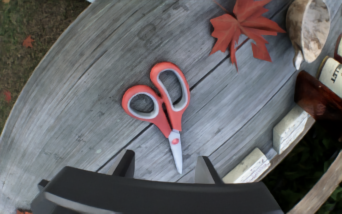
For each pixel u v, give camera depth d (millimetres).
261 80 288
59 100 175
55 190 55
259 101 317
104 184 66
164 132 246
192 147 307
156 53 194
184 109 237
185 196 65
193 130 284
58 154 210
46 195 51
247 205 59
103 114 208
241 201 62
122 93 203
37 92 159
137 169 285
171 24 181
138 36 176
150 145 265
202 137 303
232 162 406
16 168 189
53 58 150
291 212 723
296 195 971
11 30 572
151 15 168
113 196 60
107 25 157
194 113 265
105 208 53
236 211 56
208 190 70
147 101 222
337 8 289
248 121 339
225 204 61
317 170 1275
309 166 1373
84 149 223
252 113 328
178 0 169
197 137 297
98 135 220
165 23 178
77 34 149
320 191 672
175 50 200
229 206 59
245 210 56
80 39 153
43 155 200
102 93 193
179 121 246
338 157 689
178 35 191
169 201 62
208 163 123
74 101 184
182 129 273
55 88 167
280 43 260
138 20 166
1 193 194
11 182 195
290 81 333
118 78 192
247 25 204
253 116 338
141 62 193
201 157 134
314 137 1550
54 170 221
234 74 255
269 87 308
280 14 227
